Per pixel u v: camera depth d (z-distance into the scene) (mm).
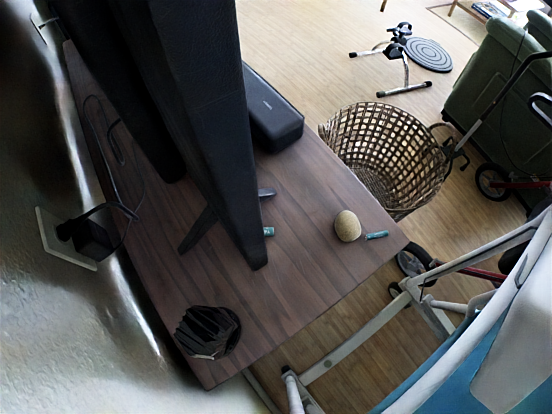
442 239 1055
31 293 195
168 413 289
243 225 216
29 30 475
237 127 117
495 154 1049
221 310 324
